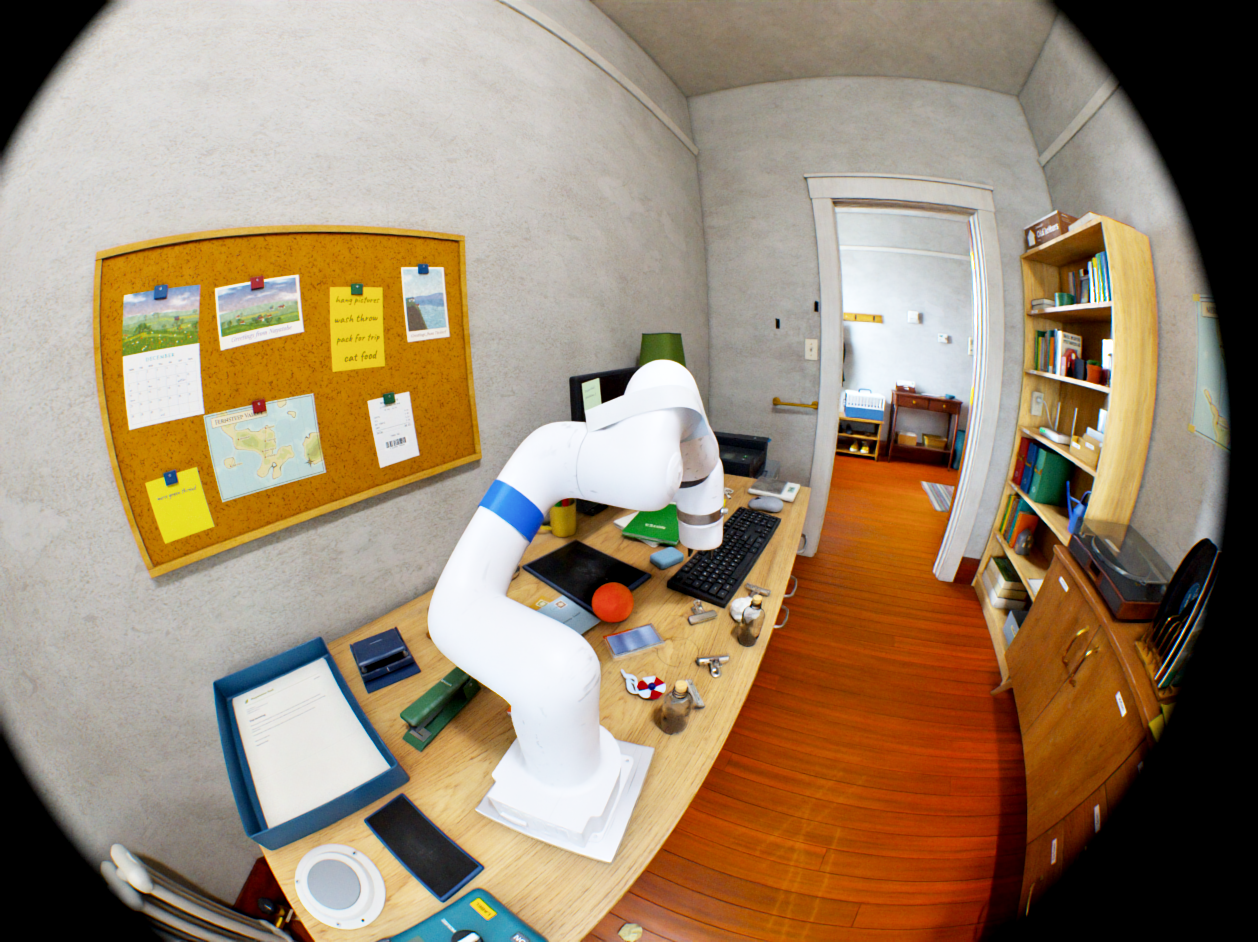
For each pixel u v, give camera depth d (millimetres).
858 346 3476
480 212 745
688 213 1683
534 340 953
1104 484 336
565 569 818
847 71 953
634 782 324
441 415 746
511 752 315
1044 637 419
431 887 173
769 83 1288
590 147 1006
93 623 171
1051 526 622
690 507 544
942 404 2729
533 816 239
